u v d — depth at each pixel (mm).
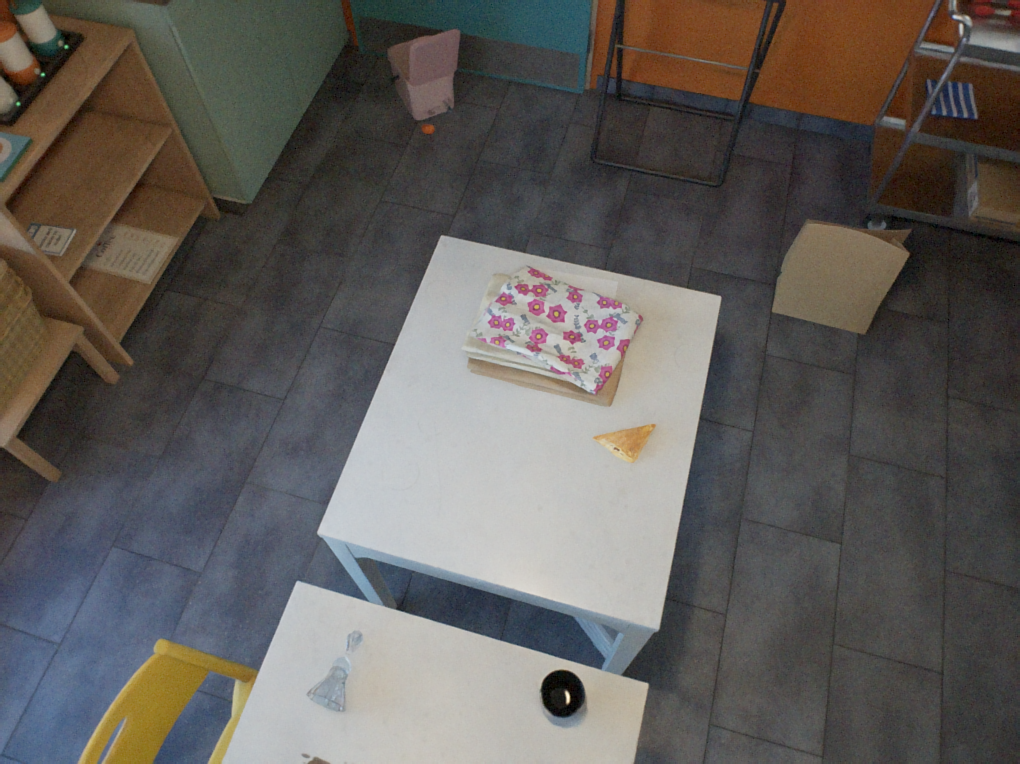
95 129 2566
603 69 3198
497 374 1735
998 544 2313
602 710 1410
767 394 2571
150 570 2307
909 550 2309
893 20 2688
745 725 2082
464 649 1466
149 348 2688
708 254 2857
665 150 3115
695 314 1829
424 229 2930
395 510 1602
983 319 2705
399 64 3232
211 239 2920
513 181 3043
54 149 2524
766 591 2256
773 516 2366
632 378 1747
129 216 2824
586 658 2172
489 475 1637
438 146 3140
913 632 2193
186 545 2343
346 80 3340
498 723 1402
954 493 2394
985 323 2697
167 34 2272
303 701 1424
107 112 2596
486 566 1543
